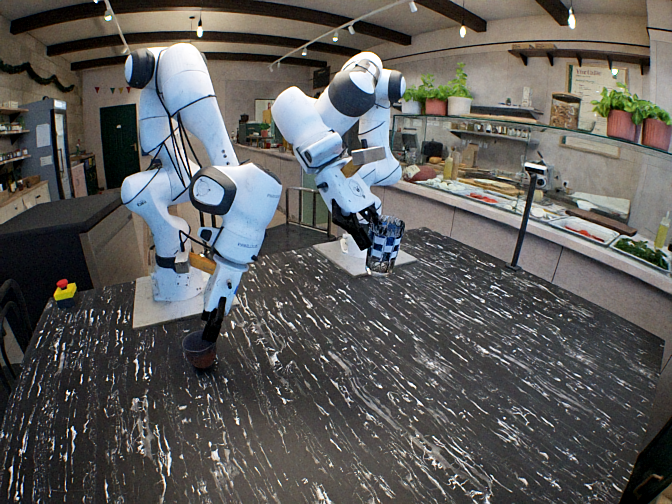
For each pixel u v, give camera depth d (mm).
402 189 2132
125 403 482
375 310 879
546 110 2983
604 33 2024
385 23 4010
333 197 554
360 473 419
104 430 410
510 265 1197
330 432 495
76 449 351
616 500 284
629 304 945
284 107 546
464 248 1389
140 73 521
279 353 687
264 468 415
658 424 769
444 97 1675
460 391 590
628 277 944
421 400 570
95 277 1027
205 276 984
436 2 2780
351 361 676
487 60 3472
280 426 499
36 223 906
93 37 3143
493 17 3076
